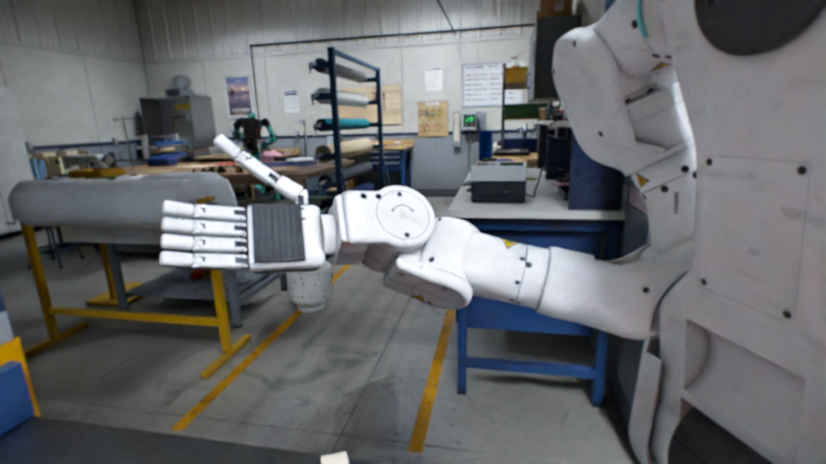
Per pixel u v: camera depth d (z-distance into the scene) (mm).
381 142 5942
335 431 1914
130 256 4690
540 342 2617
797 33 288
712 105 361
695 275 413
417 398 2124
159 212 2248
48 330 2771
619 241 2019
